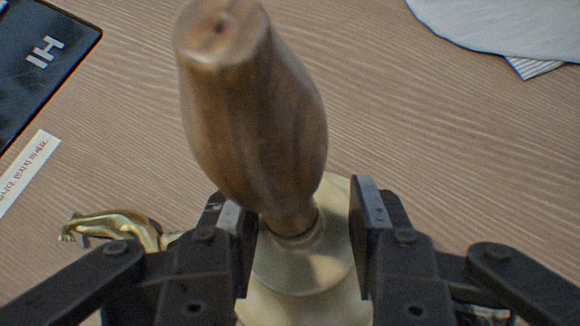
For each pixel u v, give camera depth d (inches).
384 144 8.53
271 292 6.05
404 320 2.67
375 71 9.17
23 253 8.49
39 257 8.42
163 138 9.11
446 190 8.06
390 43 9.38
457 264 3.88
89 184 8.90
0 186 9.09
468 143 8.35
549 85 8.62
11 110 9.79
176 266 3.57
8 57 10.38
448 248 7.67
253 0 2.16
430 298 2.86
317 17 9.85
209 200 5.15
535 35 8.82
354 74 9.19
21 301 3.20
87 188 8.87
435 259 3.61
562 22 8.62
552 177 7.94
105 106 9.57
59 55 10.24
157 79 9.69
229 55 2.05
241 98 2.23
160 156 8.96
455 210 7.90
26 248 8.52
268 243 5.68
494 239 7.64
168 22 10.26
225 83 2.13
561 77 8.66
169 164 8.87
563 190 7.83
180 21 2.16
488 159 8.19
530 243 7.56
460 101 8.70
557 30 8.67
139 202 8.63
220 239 3.95
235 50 2.05
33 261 8.41
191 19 2.16
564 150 8.10
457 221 7.83
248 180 2.78
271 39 2.16
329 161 8.52
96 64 10.02
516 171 8.05
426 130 8.54
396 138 8.55
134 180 8.82
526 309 3.15
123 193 8.74
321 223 5.50
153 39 10.12
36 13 10.81
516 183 7.97
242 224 4.28
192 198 8.54
